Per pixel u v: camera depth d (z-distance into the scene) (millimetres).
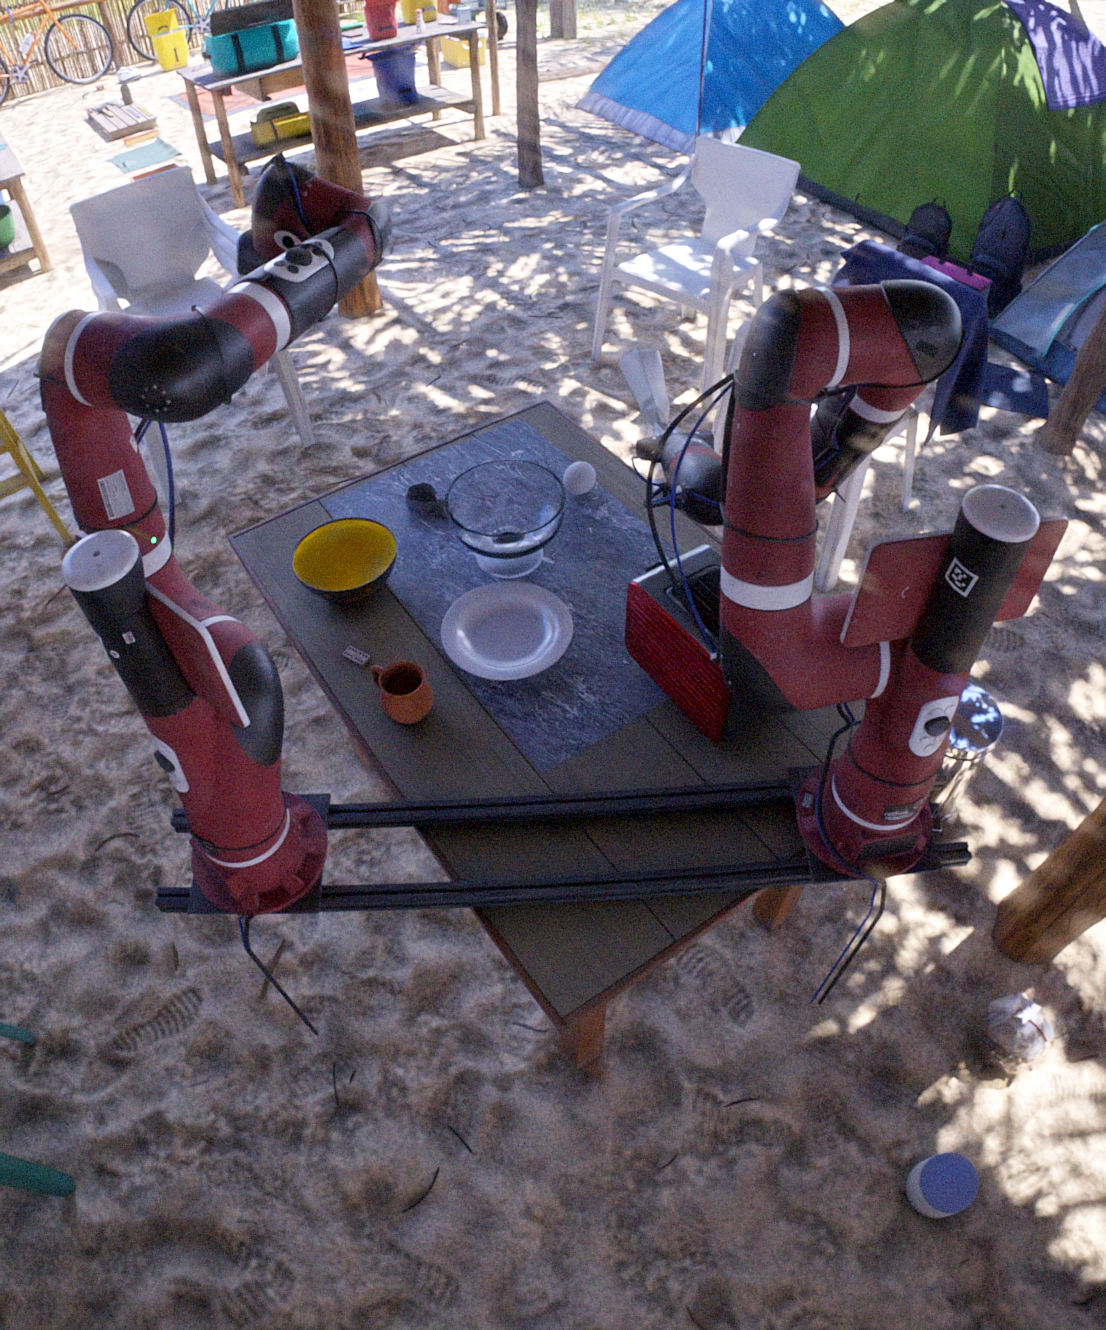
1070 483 3031
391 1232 1597
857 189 4466
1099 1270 1468
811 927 2011
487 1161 1694
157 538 1065
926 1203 1522
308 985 1951
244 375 887
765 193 3148
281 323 923
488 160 5172
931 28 4036
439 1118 1752
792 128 4709
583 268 4117
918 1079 1759
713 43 5004
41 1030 1858
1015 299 3527
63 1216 1587
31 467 2893
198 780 1061
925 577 932
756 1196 1625
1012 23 3817
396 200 4781
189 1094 1776
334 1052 1850
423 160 5215
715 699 1364
